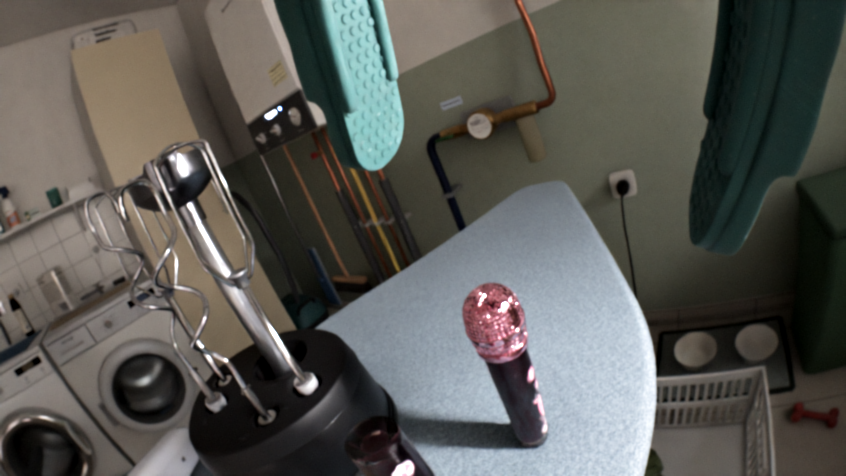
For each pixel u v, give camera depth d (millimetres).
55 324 1110
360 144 110
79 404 942
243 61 1353
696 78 698
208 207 1669
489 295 142
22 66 1448
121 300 1225
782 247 608
